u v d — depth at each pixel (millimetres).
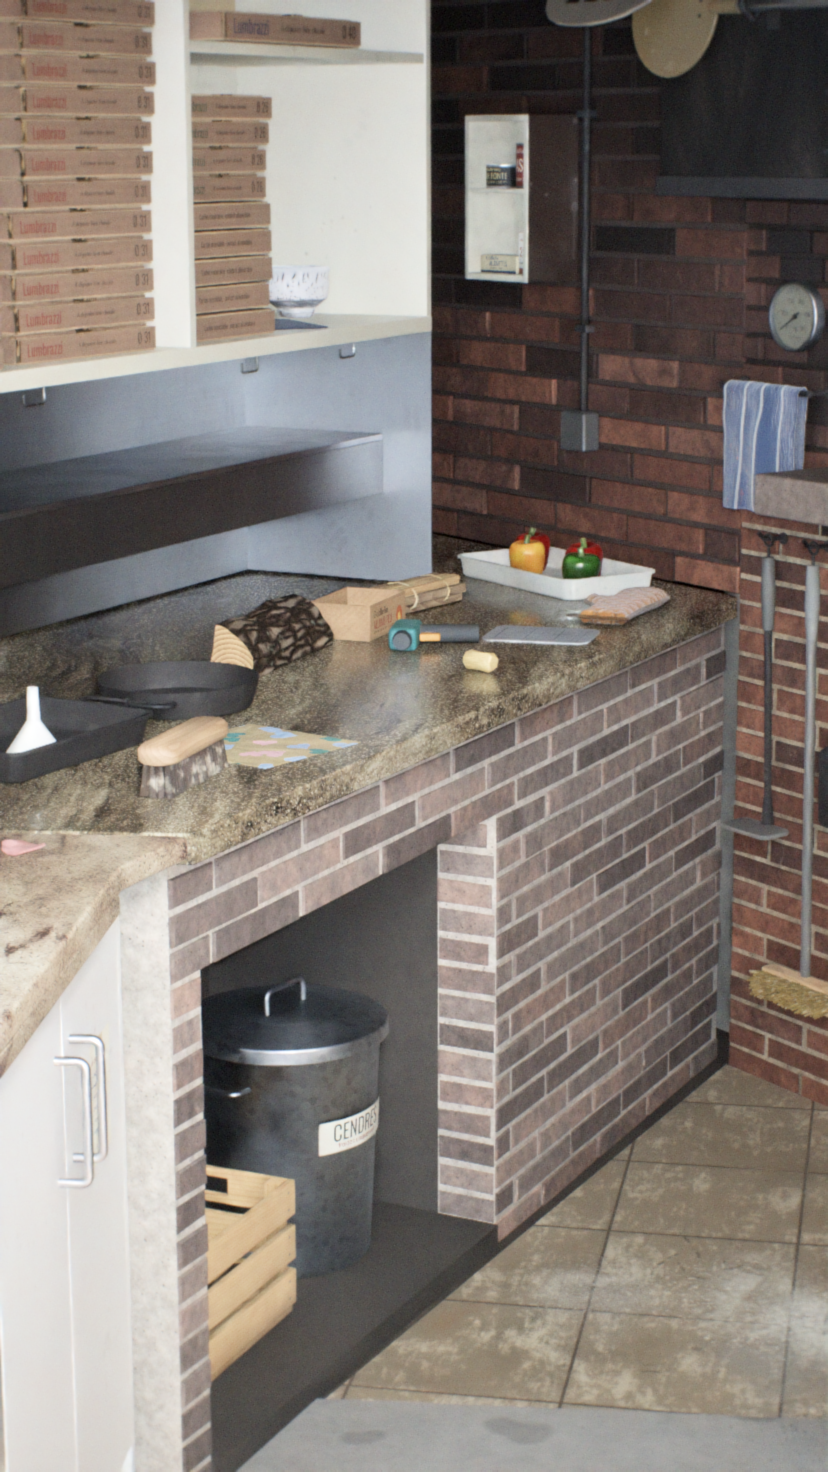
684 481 4871
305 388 4940
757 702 4785
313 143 4816
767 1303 3960
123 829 3183
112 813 3259
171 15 3986
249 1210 3707
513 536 5334
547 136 4955
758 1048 4906
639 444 4964
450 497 5494
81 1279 3005
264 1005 3968
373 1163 4047
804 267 4536
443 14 5301
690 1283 4031
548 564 5101
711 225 4730
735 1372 3740
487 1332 3868
